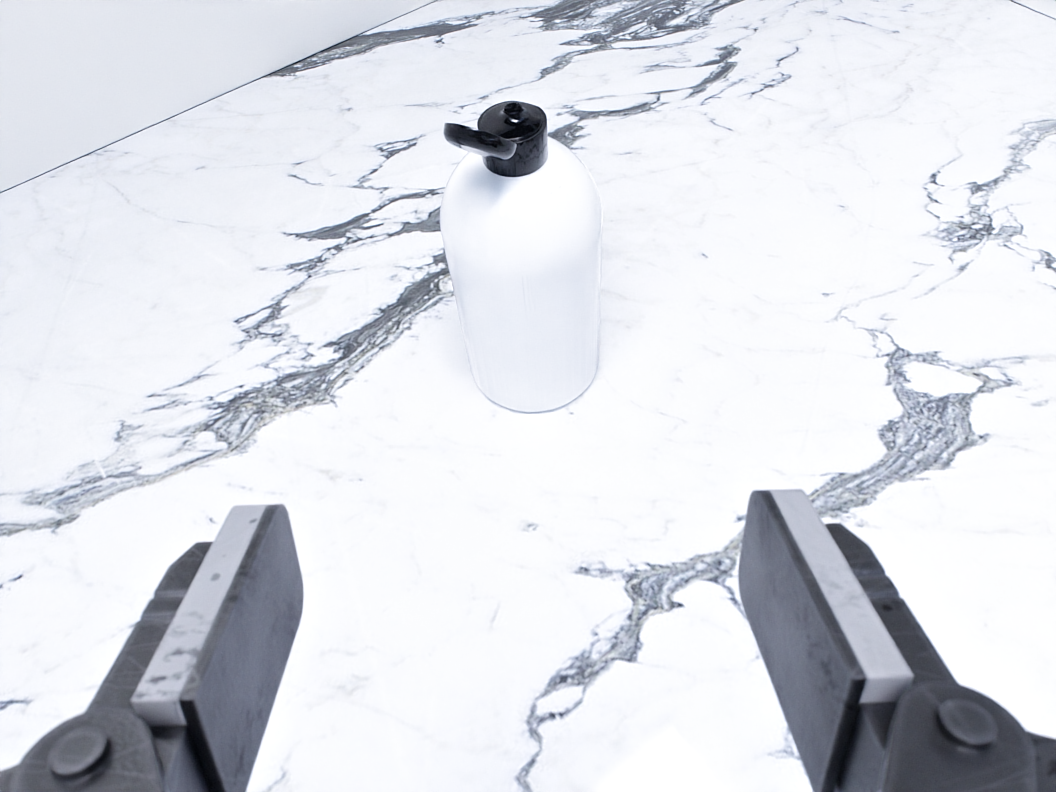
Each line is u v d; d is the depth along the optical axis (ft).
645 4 2.083
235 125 1.894
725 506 1.224
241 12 1.867
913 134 1.705
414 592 1.177
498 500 1.257
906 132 1.710
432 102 1.894
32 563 1.249
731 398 1.340
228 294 1.566
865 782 0.268
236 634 0.303
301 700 1.097
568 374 1.273
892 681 0.266
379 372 1.425
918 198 1.590
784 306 1.450
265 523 0.347
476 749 1.044
